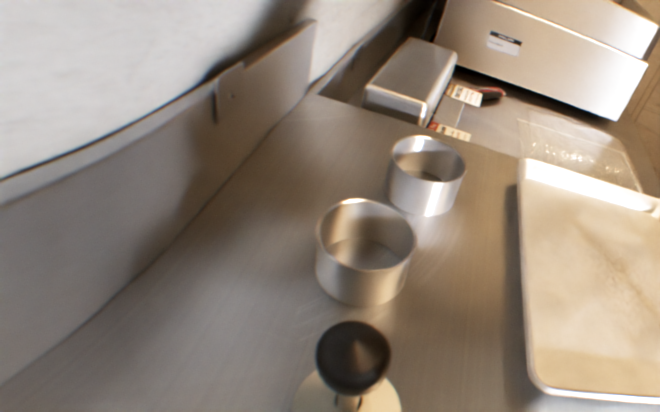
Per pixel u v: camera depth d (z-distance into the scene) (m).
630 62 1.071
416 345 0.327
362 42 0.729
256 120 0.382
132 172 0.229
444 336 0.345
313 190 0.396
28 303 0.195
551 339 0.388
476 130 0.862
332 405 0.245
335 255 0.354
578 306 0.435
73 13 0.189
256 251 0.317
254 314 0.279
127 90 0.226
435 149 0.479
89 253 0.216
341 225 0.357
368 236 0.382
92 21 0.197
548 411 0.334
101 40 0.204
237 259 0.303
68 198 0.195
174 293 0.260
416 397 0.295
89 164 0.202
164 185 0.261
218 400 0.228
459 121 0.860
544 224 0.514
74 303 0.217
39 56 0.182
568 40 1.018
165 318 0.246
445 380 0.316
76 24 0.191
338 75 0.627
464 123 0.863
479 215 0.481
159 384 0.220
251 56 0.345
